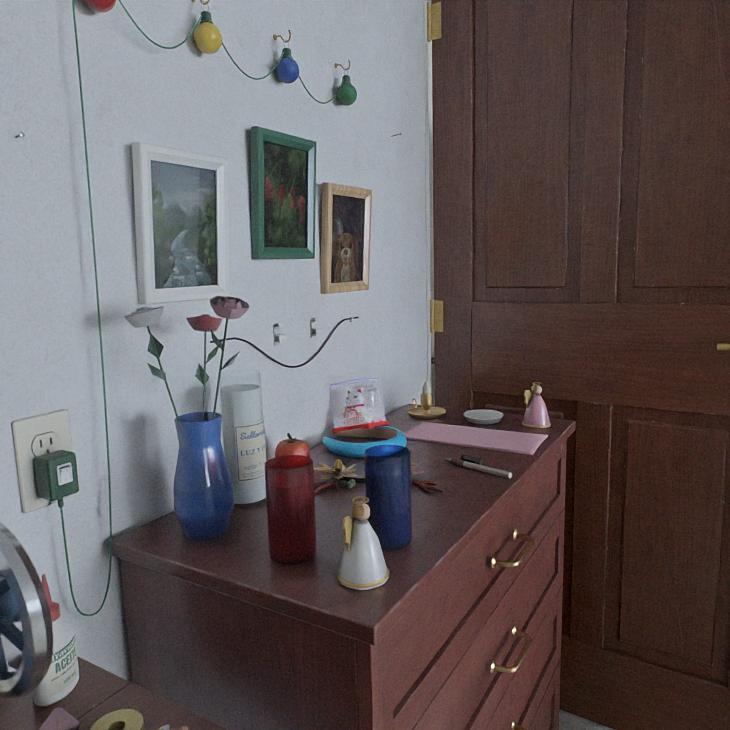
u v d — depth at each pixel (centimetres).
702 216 129.6
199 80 92.3
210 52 90.2
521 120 147.1
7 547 41.2
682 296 134.6
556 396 152.0
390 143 143.1
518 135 148.0
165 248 87.4
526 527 114.6
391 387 150.8
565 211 144.7
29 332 72.3
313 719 69.1
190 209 90.4
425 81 156.0
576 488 152.8
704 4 123.9
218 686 76.8
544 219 147.6
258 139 100.2
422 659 76.8
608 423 146.1
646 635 149.2
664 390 138.3
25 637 40.6
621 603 151.4
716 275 129.8
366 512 68.5
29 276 71.9
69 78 74.7
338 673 66.0
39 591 41.0
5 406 70.4
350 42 126.4
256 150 100.6
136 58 82.6
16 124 69.6
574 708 161.9
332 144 123.0
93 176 78.2
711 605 140.1
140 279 84.4
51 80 72.8
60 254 75.0
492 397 162.6
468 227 157.9
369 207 131.4
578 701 160.9
